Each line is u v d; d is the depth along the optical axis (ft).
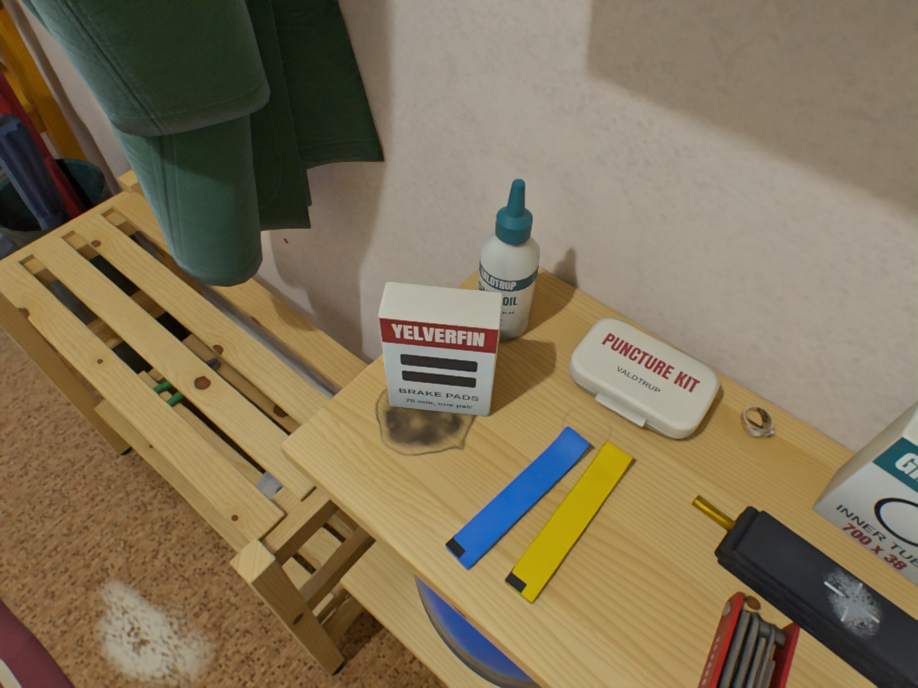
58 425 4.136
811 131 1.039
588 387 1.418
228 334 2.554
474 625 1.200
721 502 1.314
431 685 3.275
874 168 1.010
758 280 1.288
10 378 4.345
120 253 2.823
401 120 1.723
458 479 1.334
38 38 3.249
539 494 1.299
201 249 1.860
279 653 3.350
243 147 1.668
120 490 3.877
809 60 0.975
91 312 3.579
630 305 1.583
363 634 3.415
